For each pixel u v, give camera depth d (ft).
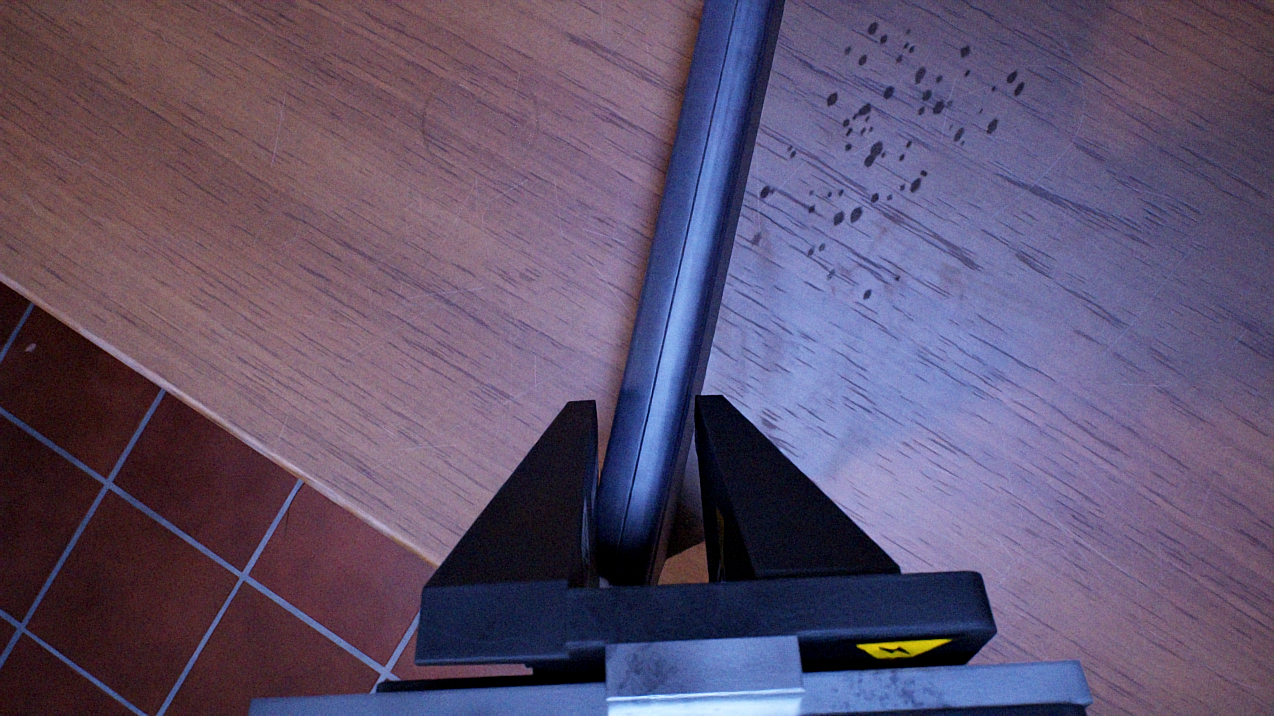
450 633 0.344
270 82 1.046
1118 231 0.946
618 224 0.998
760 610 0.332
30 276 1.062
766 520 0.411
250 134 1.045
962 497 0.947
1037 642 0.932
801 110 0.985
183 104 1.055
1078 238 0.950
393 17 1.036
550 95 1.013
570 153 1.007
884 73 0.979
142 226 1.052
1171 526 0.925
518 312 1.003
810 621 0.329
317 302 1.026
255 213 1.039
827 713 0.325
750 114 0.653
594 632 0.328
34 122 1.073
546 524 0.417
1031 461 0.942
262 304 1.033
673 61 1.002
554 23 1.017
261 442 1.024
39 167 1.069
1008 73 0.966
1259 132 0.938
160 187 1.053
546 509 0.437
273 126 1.043
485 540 0.402
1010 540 0.940
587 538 0.474
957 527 0.946
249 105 1.047
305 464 1.017
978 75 0.969
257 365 1.029
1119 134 0.951
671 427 0.618
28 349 4.231
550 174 1.008
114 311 1.050
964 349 0.955
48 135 1.070
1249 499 0.919
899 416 0.958
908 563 0.948
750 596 0.336
